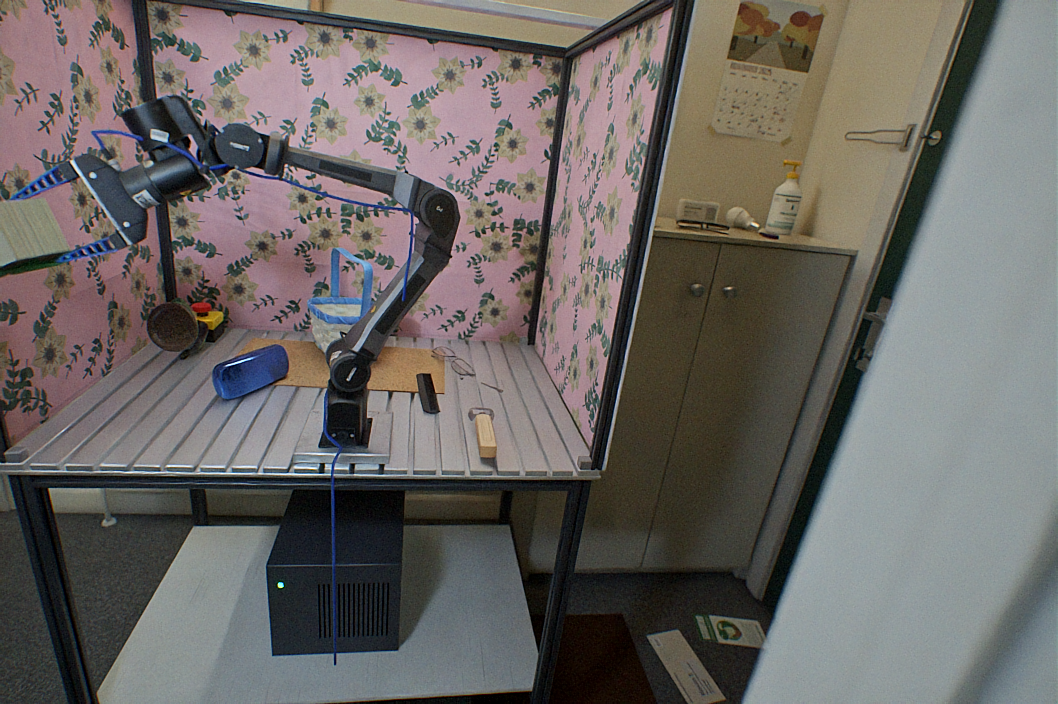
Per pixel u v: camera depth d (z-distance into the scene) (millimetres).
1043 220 169
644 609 1646
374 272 1322
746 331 1461
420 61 1170
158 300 1217
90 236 949
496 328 1422
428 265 824
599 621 1579
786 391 1547
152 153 641
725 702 1382
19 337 787
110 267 1016
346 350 832
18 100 761
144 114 616
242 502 1825
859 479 234
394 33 1130
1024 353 161
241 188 1209
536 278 1368
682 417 1536
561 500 1590
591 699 1346
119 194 643
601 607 1636
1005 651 172
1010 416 164
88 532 1688
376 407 1020
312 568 1059
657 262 1359
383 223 1283
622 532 1663
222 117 1153
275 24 1106
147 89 1101
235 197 1214
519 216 1325
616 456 1557
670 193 1631
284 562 1055
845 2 1495
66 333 895
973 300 189
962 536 176
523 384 1193
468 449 917
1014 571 160
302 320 1339
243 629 1179
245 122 1163
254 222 1239
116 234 658
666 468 1595
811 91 1571
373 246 1299
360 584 1090
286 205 1236
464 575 1402
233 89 1137
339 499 1255
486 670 1152
